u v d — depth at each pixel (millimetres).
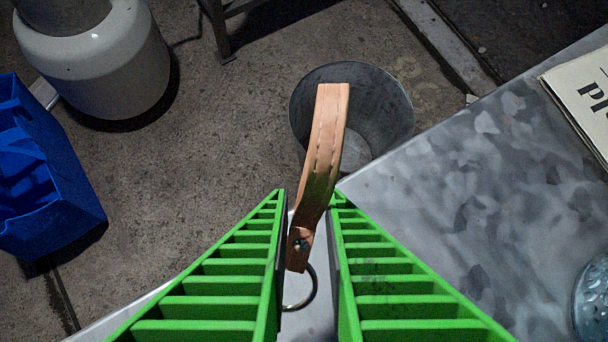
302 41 1217
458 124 251
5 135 781
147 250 974
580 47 278
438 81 1190
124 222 995
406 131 853
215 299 88
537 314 212
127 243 977
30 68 1139
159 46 950
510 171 241
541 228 229
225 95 1137
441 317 87
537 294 215
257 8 1254
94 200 973
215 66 1170
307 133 1077
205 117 1109
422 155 242
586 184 240
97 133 1077
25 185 1008
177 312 88
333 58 1200
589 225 231
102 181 1030
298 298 209
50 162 799
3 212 909
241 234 119
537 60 1237
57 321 906
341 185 232
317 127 122
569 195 237
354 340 74
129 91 925
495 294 214
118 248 972
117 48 816
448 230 226
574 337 208
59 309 916
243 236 119
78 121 1087
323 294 210
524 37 1267
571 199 236
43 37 777
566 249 225
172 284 93
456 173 239
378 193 232
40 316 908
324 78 908
